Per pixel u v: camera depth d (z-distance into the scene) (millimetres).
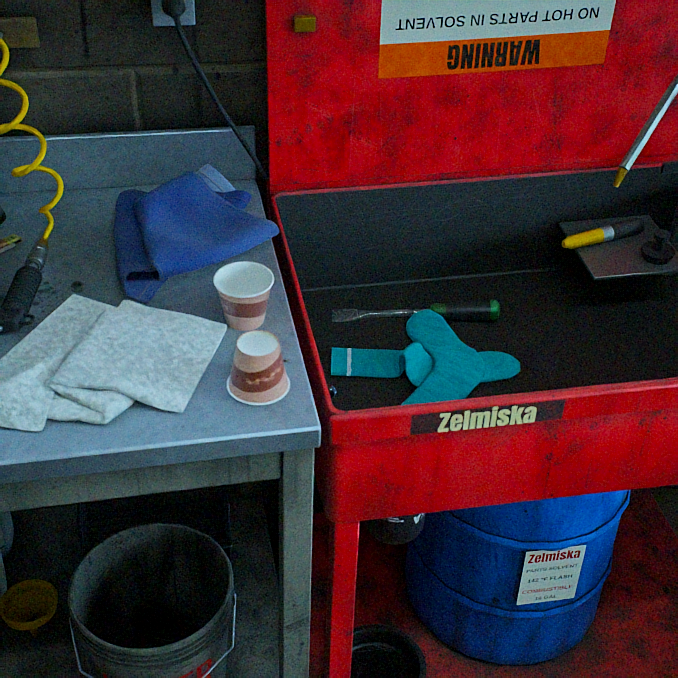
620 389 1400
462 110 1739
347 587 1567
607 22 1702
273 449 1334
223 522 2131
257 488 2175
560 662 1974
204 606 1888
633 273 1777
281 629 1594
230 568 1741
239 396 1357
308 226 1804
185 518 2136
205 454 1317
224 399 1362
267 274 1471
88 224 1663
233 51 1690
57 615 1952
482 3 1643
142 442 1297
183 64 1690
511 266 1938
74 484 1333
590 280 1935
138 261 1559
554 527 1738
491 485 1481
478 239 1888
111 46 1650
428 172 1792
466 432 1409
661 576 2137
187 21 1589
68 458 1279
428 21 1642
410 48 1661
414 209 1824
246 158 1763
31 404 1311
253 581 2021
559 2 1667
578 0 1671
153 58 1673
